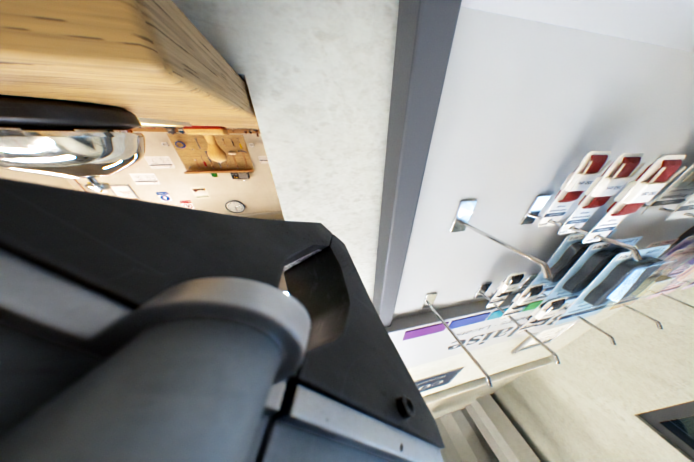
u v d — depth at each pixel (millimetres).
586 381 1273
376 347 50
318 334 50
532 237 361
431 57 149
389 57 177
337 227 277
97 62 54
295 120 189
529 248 383
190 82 71
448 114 191
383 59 177
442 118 192
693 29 170
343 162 224
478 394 1843
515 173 257
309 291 72
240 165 3274
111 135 119
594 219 376
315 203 247
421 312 439
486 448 2011
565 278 352
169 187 3234
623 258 293
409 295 381
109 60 54
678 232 519
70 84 69
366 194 256
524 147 236
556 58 184
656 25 165
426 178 229
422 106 168
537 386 1593
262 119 182
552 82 196
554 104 211
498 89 188
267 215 3950
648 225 449
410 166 200
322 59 167
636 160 213
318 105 186
